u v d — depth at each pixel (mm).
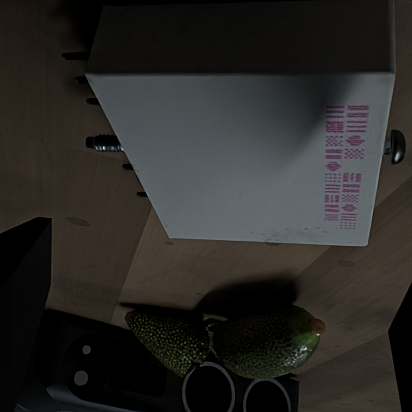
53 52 91
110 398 216
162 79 74
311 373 257
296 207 99
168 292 185
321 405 320
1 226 155
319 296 171
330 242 109
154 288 183
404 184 112
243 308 190
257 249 147
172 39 75
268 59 71
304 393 297
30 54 92
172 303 194
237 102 76
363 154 83
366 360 227
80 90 99
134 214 138
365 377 251
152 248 155
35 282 62
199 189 98
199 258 157
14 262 53
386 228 128
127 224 144
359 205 96
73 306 212
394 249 137
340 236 106
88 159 118
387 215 123
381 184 113
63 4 82
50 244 68
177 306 197
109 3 80
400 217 123
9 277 51
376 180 88
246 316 172
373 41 70
